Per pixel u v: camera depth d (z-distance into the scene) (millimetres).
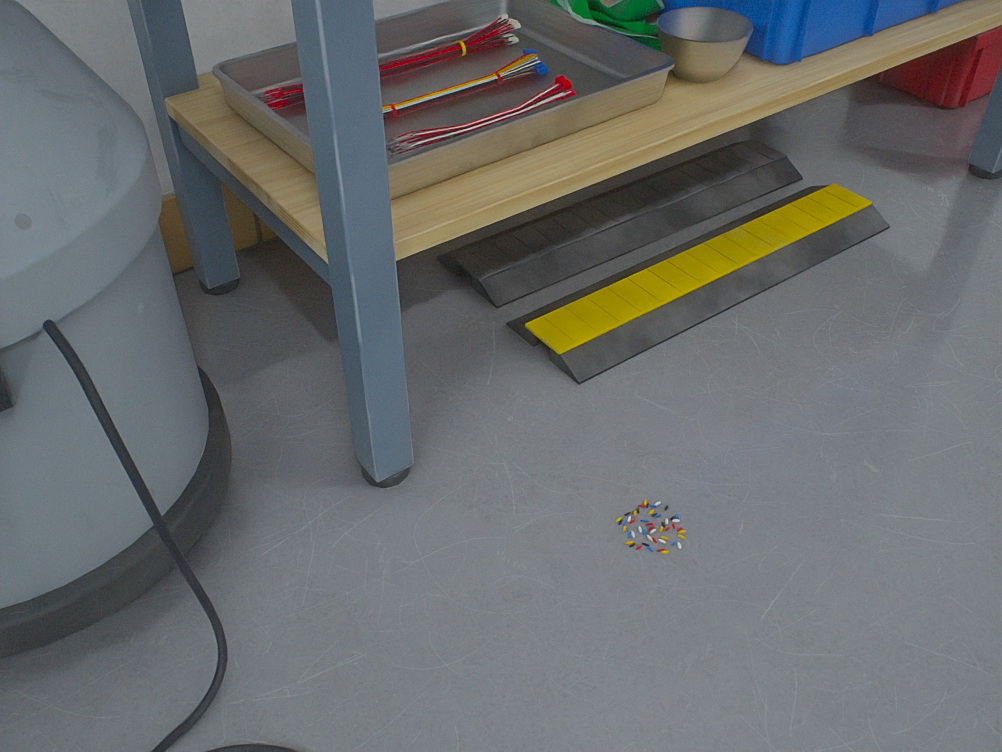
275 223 845
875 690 725
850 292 1109
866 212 1210
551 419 952
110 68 981
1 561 653
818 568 812
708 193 1247
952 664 742
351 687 730
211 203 1044
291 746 695
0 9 596
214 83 978
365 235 713
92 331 621
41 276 564
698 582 802
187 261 1140
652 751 690
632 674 737
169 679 736
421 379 999
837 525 847
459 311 1086
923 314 1076
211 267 1086
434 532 844
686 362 1016
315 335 1055
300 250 819
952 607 781
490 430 940
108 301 627
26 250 554
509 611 781
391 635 765
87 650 756
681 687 728
